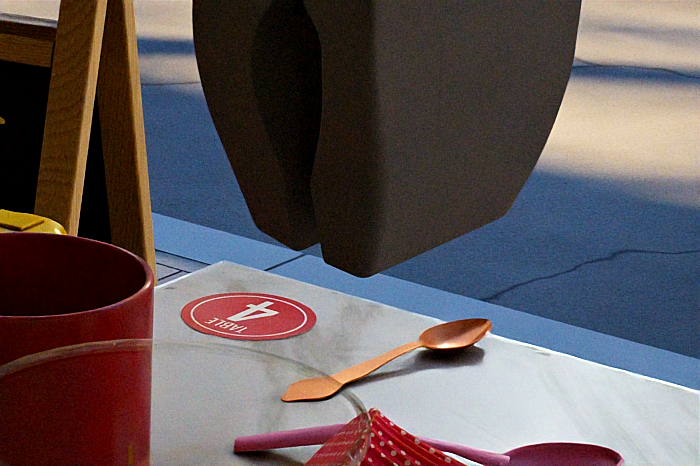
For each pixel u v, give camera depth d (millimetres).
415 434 766
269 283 920
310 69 533
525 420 785
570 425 782
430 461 590
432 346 839
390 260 530
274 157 527
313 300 902
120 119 1576
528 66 529
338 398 795
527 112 536
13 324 583
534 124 542
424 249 541
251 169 538
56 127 1499
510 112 531
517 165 547
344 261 528
